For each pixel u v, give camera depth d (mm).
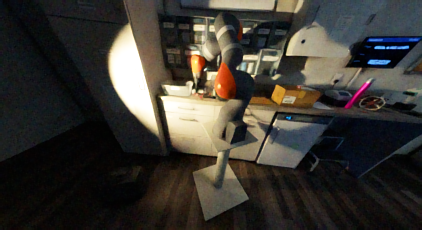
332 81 1327
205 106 1119
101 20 758
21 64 1351
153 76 1044
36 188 1182
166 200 1127
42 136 1538
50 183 1222
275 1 1029
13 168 1347
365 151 1422
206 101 1073
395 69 1237
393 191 1389
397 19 1052
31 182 1228
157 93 1137
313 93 1004
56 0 733
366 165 1404
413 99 1083
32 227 954
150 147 1383
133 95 1024
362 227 1074
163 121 1269
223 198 1159
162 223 985
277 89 1152
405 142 1166
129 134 1295
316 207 1169
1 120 1274
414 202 1309
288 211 1119
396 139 1216
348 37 941
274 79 1376
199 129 1283
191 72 1421
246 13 1094
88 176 1293
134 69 872
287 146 1287
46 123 1557
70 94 1752
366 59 1149
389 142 1256
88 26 783
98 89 1026
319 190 1316
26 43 1373
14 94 1326
